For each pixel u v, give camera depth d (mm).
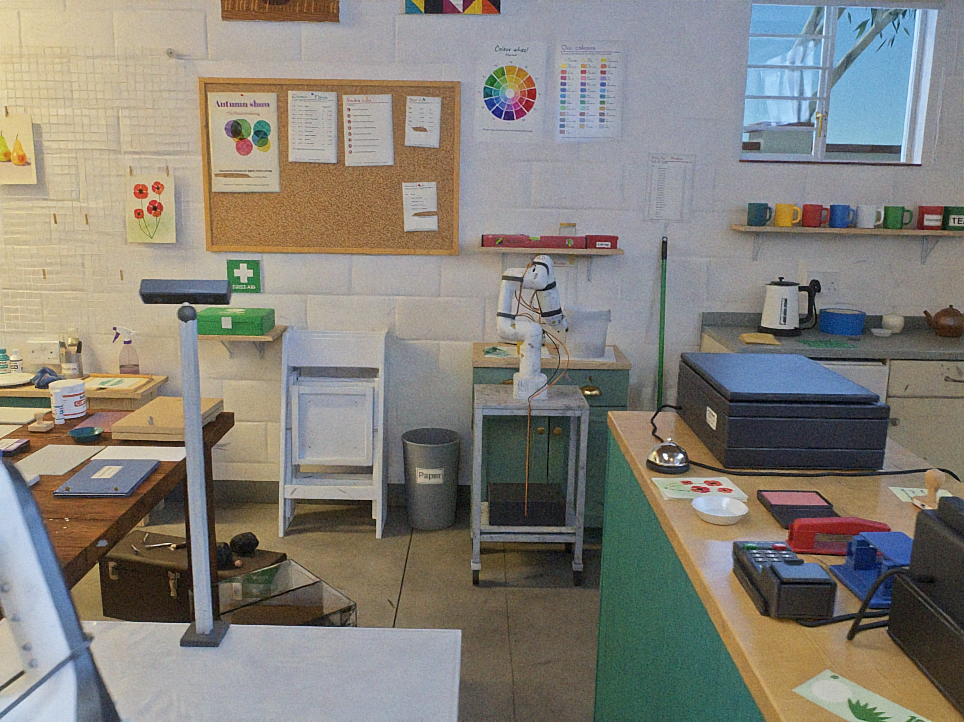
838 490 1537
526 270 3104
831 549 1263
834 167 3618
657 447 1634
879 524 1256
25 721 530
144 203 3626
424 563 3345
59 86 3550
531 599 3067
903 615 987
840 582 1171
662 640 1446
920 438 3289
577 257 3698
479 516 3111
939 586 929
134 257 3701
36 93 3555
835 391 1640
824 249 3686
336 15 3467
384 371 3584
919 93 3629
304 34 3507
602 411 3426
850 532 1255
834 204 3646
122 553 2824
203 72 3537
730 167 3617
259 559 2802
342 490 3576
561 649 2736
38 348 3733
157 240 3647
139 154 3614
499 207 3655
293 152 3591
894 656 983
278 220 3651
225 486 3920
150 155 3614
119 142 3601
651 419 1954
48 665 552
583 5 3481
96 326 3742
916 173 3620
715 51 3517
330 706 1134
